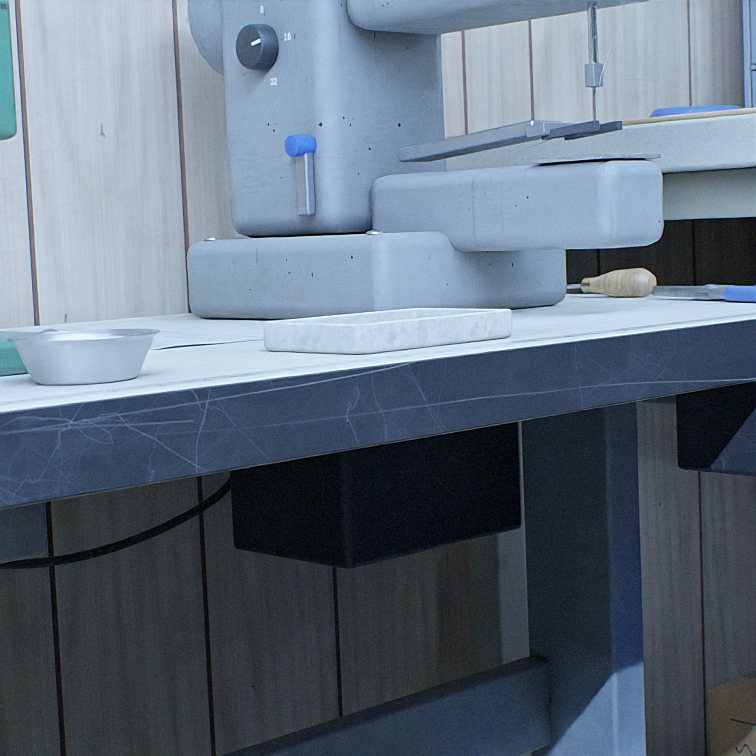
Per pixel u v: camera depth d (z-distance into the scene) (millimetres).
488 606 1557
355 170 1177
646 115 1822
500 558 1544
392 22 1136
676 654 1900
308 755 1133
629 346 909
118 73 1330
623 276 1290
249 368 775
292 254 1144
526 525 1317
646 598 1856
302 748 1129
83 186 1311
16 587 1282
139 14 1342
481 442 1304
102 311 1328
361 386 767
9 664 1280
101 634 1339
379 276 1086
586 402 884
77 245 1309
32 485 645
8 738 1282
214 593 1420
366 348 827
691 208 1352
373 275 1088
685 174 1353
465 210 1113
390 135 1200
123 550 1351
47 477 650
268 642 1465
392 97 1200
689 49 1875
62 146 1296
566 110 1725
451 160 1489
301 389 741
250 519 1287
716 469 1058
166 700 1388
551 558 1301
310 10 1159
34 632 1295
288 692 1484
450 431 811
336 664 1524
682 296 1221
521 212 1077
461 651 1643
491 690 1263
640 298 1277
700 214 1346
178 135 1375
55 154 1292
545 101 1701
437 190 1130
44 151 1285
